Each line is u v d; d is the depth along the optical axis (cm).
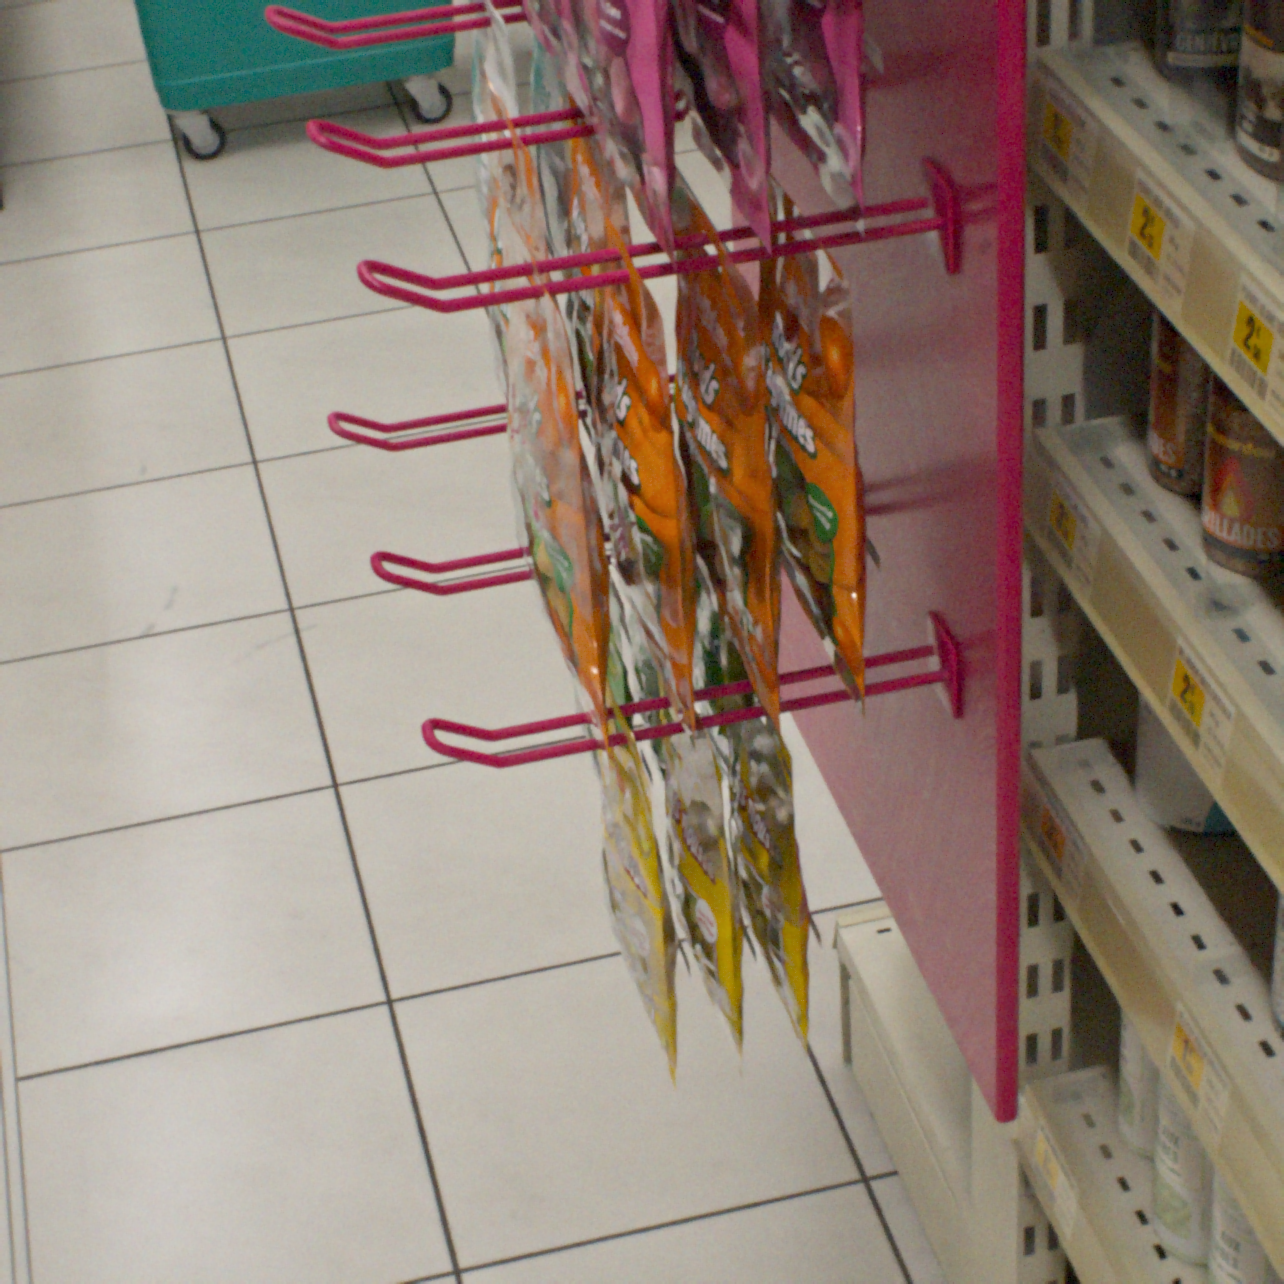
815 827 234.0
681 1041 212.9
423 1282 194.1
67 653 264.5
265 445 295.6
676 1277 192.8
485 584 140.7
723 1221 196.9
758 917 141.6
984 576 123.2
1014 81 108.4
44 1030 219.2
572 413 112.2
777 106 120.1
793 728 246.1
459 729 128.8
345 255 333.2
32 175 359.8
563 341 111.6
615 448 119.9
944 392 123.9
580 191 133.7
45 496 289.8
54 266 336.4
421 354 310.5
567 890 229.3
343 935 226.4
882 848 152.5
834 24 106.7
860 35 107.6
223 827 239.8
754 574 119.4
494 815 238.5
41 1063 216.0
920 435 129.2
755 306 111.4
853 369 113.7
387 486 286.6
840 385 115.6
